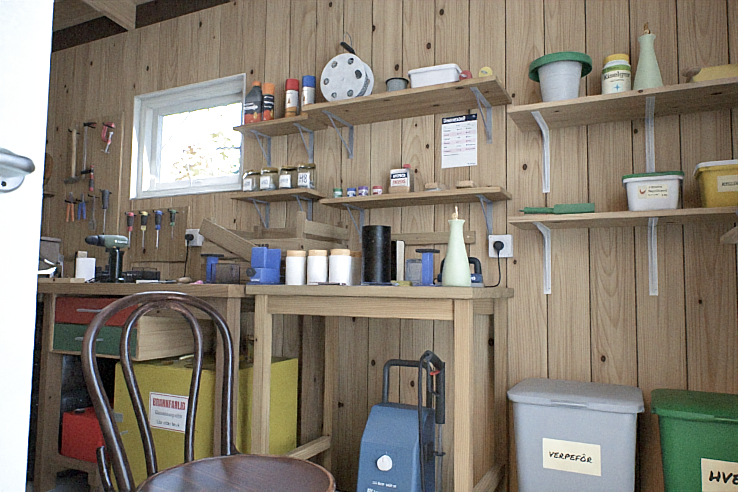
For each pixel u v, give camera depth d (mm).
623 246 1910
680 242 1833
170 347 2208
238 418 2009
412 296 1628
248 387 2064
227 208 2724
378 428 1837
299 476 1195
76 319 2245
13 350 630
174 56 2968
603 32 1990
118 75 3163
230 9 2811
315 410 2382
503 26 2159
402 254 1964
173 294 1328
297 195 2395
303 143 2548
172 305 1318
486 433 2075
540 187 2051
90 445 2218
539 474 1639
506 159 2121
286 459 1307
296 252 1949
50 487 2301
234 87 2809
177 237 2840
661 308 1844
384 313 1709
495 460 1990
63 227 3290
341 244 2297
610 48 1975
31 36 656
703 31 1847
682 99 1716
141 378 2084
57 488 2325
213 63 2837
